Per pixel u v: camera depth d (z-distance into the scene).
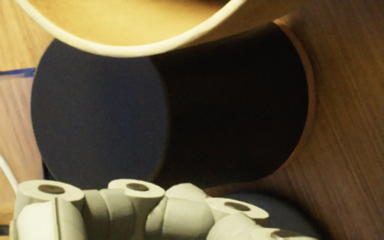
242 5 0.308
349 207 0.470
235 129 0.428
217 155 0.426
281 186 0.491
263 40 0.457
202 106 0.408
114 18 0.376
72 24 0.359
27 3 0.360
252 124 0.437
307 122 0.472
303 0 0.354
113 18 0.376
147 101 0.398
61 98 0.425
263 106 0.442
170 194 0.297
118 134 0.409
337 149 0.472
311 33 0.475
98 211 0.263
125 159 0.408
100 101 0.413
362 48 0.460
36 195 0.254
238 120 0.429
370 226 0.465
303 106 0.466
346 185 0.470
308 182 0.482
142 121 0.401
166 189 0.420
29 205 0.253
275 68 0.453
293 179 0.487
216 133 0.418
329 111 0.473
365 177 0.464
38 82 0.432
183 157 0.407
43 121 0.433
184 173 0.416
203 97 0.409
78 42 0.347
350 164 0.468
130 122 0.404
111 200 0.267
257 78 0.440
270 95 0.446
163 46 0.325
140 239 0.274
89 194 0.264
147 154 0.401
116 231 0.266
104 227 0.263
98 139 0.415
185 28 0.378
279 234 0.245
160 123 0.396
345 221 0.472
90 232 0.261
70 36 0.349
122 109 0.406
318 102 0.476
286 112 0.457
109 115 0.411
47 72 0.429
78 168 0.423
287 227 0.480
